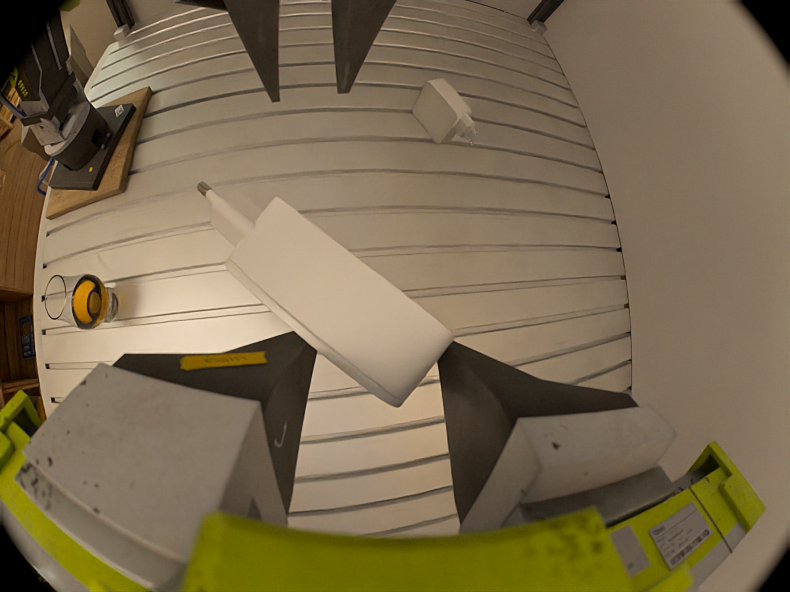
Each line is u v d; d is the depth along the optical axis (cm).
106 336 26.9
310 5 35.9
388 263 36.7
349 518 33.4
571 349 44.4
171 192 30.4
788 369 14.7
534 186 43.1
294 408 6.8
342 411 34.3
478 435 6.2
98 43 44.3
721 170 23.4
